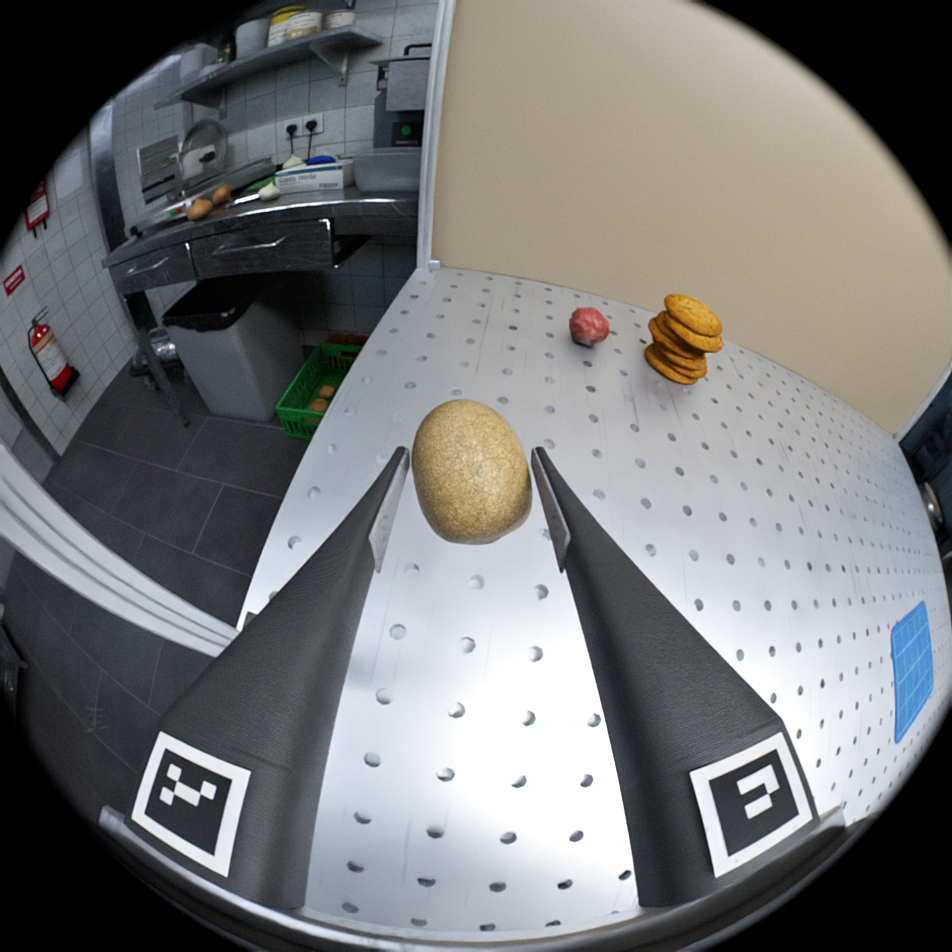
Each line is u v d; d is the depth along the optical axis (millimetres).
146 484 1112
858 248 293
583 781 201
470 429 109
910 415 496
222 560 1011
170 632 104
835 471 417
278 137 784
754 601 282
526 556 295
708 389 465
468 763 199
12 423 981
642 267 516
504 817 174
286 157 867
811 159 218
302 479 313
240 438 1297
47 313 721
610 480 348
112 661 689
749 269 450
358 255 1257
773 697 226
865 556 323
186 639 114
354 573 70
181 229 558
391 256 1257
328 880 121
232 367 1095
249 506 1137
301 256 672
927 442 1994
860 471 436
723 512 340
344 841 148
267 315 1121
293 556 271
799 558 314
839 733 179
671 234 451
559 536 87
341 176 606
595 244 503
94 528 943
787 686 227
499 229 510
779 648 252
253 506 1140
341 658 56
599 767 199
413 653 242
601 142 353
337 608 60
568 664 246
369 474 324
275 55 375
